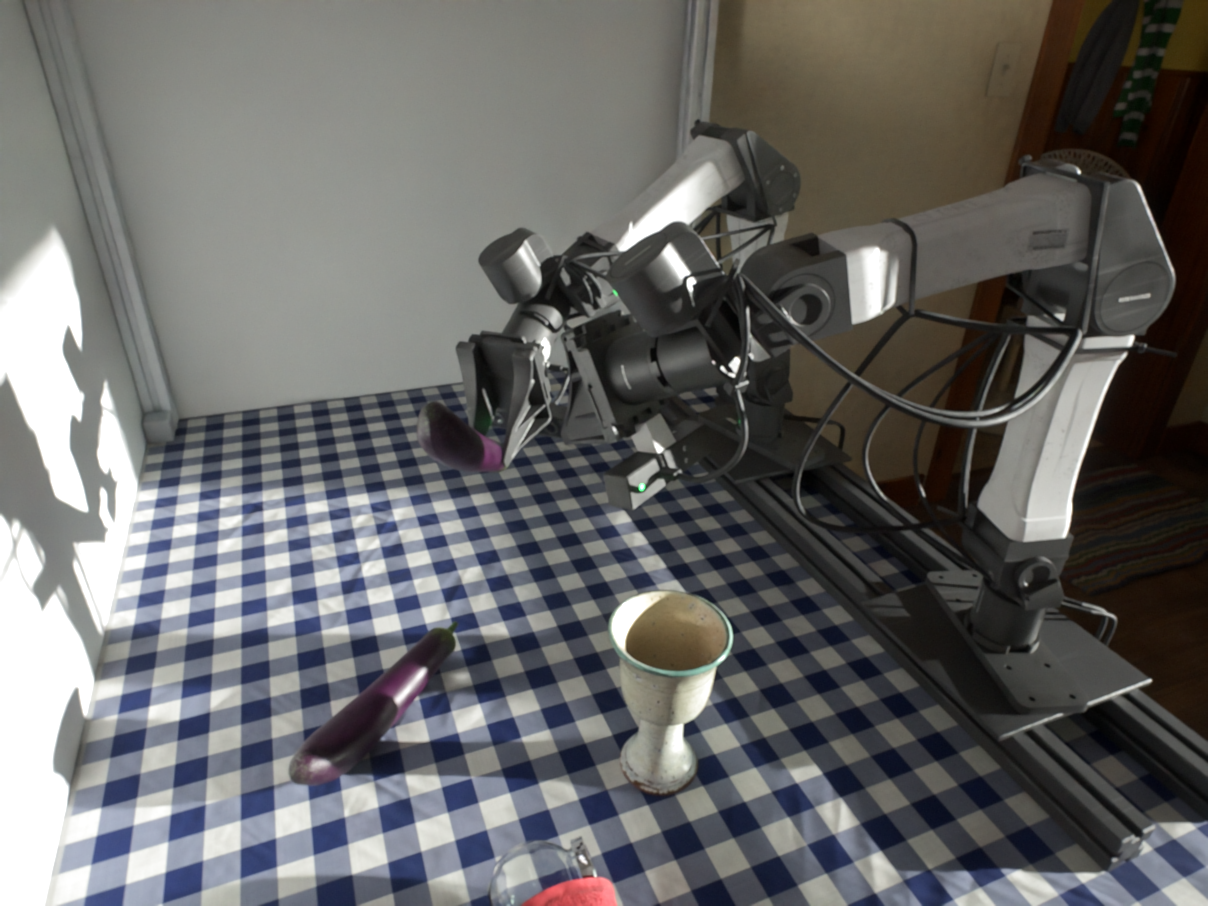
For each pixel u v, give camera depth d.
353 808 0.664
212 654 0.816
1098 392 0.641
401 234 1.275
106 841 0.631
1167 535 2.313
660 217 0.889
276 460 1.169
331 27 1.107
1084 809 0.640
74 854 0.621
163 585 0.911
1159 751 0.705
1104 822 0.627
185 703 0.758
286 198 1.186
